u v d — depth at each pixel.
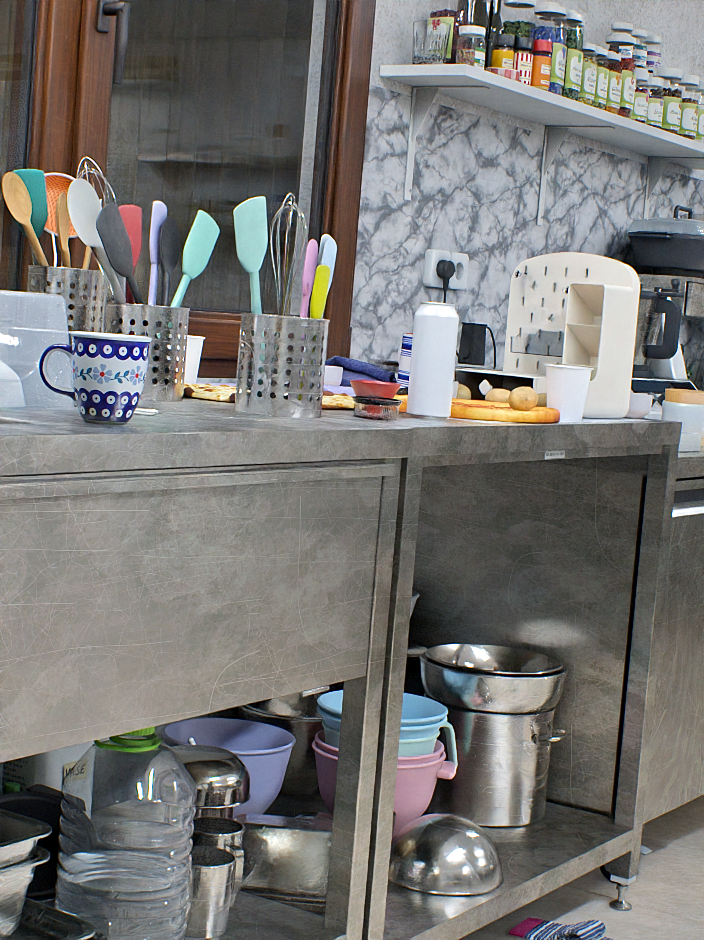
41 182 2.596
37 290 2.616
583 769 3.306
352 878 2.380
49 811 2.445
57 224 2.558
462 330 3.835
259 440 2.064
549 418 2.728
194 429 1.996
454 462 2.513
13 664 1.778
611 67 4.101
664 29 4.675
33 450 1.745
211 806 2.771
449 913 2.656
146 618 1.949
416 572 3.495
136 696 1.949
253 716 3.205
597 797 3.292
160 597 1.965
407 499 2.386
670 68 4.338
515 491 3.369
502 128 3.996
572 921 3.134
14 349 2.300
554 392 2.854
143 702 1.961
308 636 2.227
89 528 1.851
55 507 1.803
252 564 2.106
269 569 2.137
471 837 2.786
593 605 3.286
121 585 1.906
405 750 2.938
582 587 3.297
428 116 3.722
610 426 2.907
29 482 1.740
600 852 3.079
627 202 4.600
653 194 4.732
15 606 1.770
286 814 3.109
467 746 3.124
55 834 2.446
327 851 2.617
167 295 2.585
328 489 2.227
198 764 2.786
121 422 1.974
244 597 2.100
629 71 4.091
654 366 4.264
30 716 1.808
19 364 2.298
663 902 3.281
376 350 3.655
